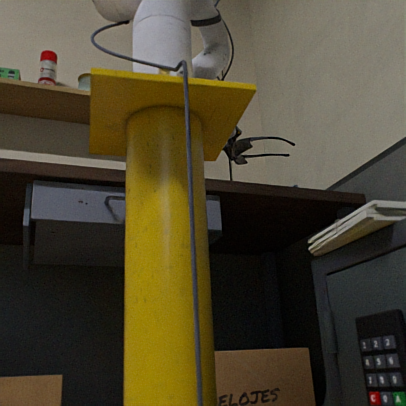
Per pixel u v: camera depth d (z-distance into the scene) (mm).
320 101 1661
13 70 1614
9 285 1505
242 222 1450
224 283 1767
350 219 730
